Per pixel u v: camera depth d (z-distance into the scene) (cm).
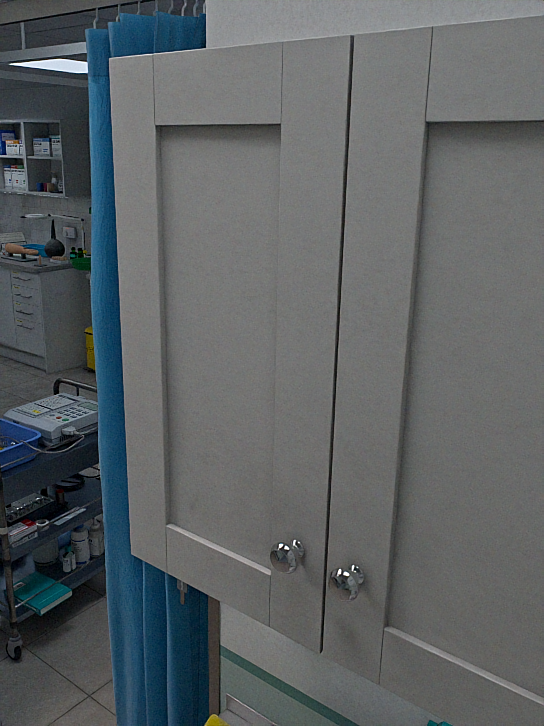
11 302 589.1
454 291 56.6
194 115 68.5
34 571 278.2
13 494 240.7
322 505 69.4
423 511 63.1
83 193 572.2
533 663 59.6
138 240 77.6
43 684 243.5
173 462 83.7
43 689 241.3
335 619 71.8
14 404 510.4
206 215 71.5
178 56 68.1
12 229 661.1
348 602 70.1
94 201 117.1
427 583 64.6
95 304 121.4
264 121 63.5
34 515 263.9
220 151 68.5
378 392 62.3
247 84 63.8
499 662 61.7
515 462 56.6
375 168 57.6
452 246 55.8
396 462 62.8
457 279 56.2
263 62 62.2
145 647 129.7
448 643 64.6
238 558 79.4
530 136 50.3
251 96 63.8
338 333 64.2
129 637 140.7
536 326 53.1
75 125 553.5
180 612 124.0
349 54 56.9
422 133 54.5
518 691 60.4
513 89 49.6
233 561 79.7
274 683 110.3
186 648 127.0
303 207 62.9
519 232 52.3
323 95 59.1
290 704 109.0
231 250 70.5
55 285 568.0
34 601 255.5
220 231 70.8
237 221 69.1
